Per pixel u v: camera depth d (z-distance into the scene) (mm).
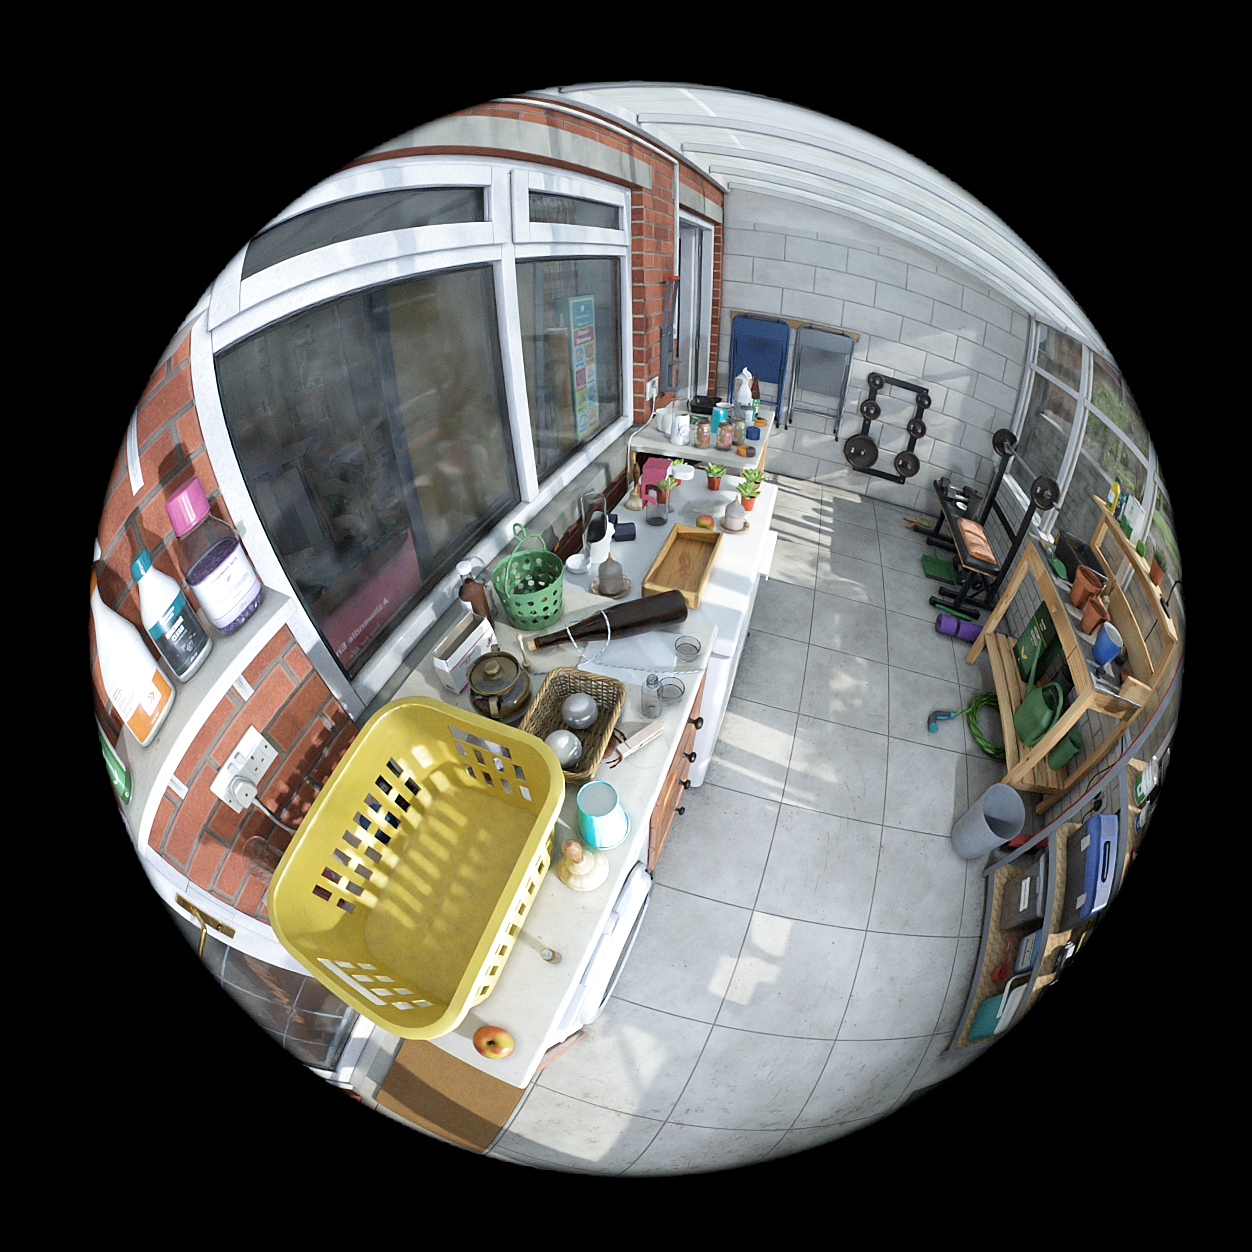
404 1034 298
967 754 1726
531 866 477
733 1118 753
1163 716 1189
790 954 1225
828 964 1177
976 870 1322
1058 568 1341
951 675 2065
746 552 1358
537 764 605
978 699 1913
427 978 507
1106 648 928
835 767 1749
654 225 1394
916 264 1938
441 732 665
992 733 1787
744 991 1144
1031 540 1520
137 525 274
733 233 2317
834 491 3425
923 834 1487
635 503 1520
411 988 471
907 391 2675
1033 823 1401
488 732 609
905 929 1218
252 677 543
